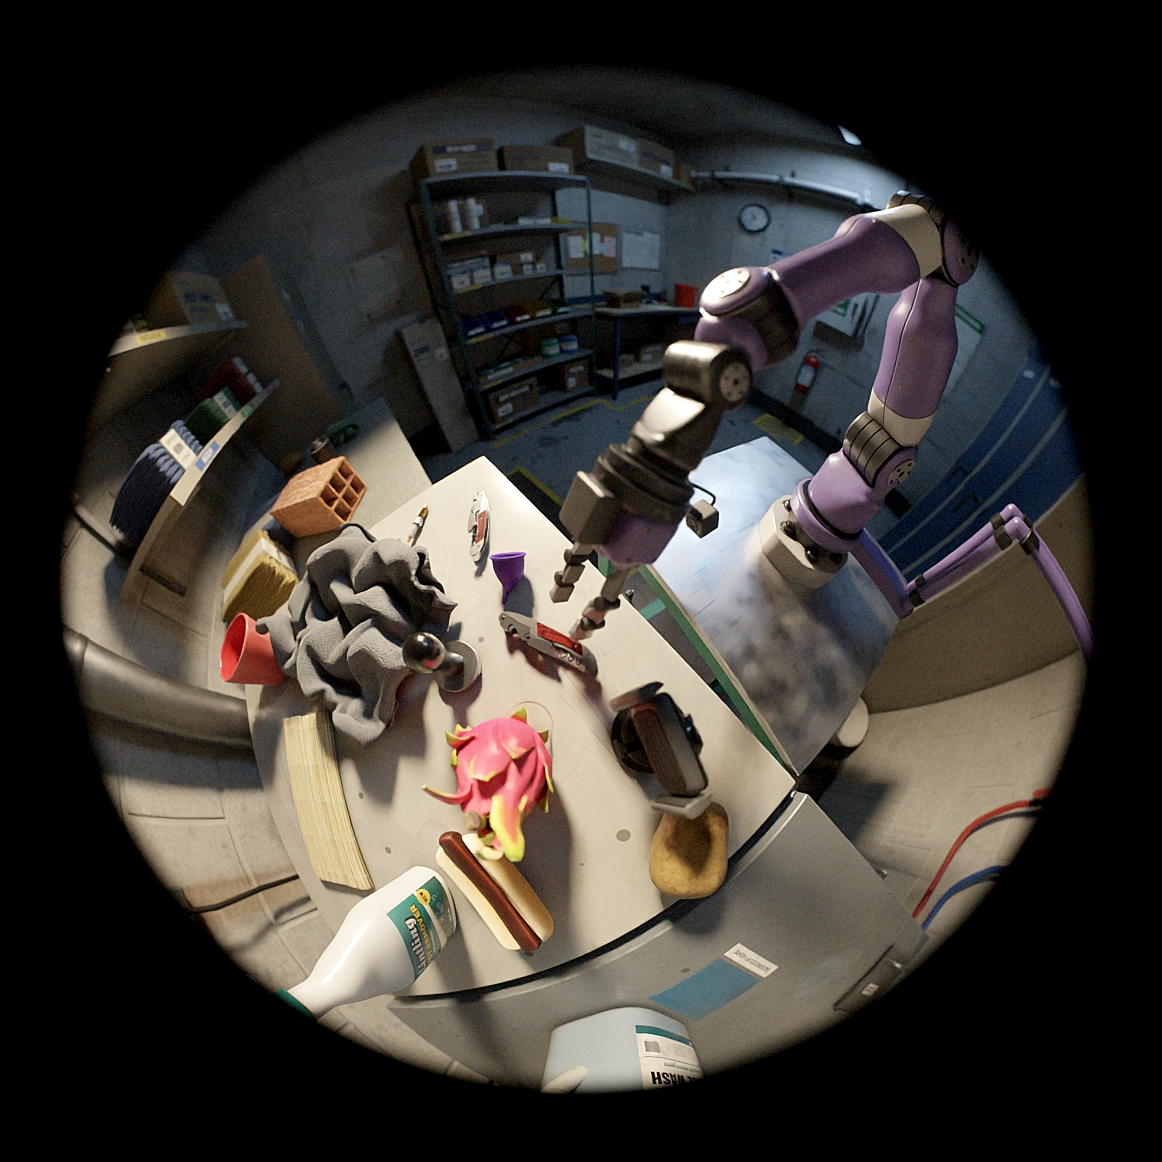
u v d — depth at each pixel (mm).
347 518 521
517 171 470
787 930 88
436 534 377
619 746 226
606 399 2380
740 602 320
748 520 384
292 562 473
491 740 178
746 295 77
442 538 373
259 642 223
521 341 1897
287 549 505
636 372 2284
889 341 83
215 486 374
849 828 406
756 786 200
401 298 1076
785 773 201
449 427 1887
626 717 242
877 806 377
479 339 1393
